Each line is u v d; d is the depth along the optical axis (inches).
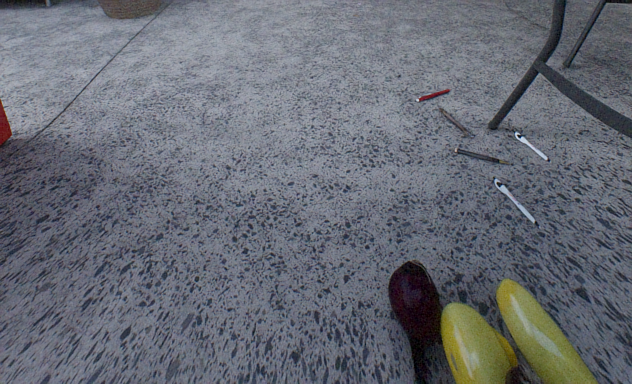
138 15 77.18
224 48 59.75
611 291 22.11
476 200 27.26
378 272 21.61
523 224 24.47
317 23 70.81
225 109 42.05
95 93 45.06
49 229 25.76
